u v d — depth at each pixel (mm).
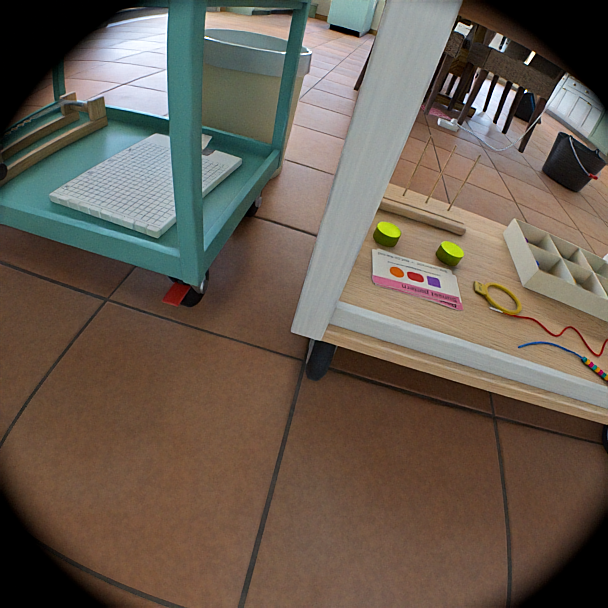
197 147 265
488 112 2545
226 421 398
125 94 1034
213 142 618
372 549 338
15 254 482
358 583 312
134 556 282
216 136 609
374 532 350
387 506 373
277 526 334
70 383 377
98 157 504
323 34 3791
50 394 362
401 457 418
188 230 322
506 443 466
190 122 240
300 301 318
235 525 326
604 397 351
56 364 389
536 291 503
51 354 394
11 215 359
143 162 498
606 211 1556
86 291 474
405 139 191
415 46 152
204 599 273
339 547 333
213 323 489
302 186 831
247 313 517
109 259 524
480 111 2448
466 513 384
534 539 374
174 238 413
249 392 430
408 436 440
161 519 312
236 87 602
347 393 463
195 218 313
